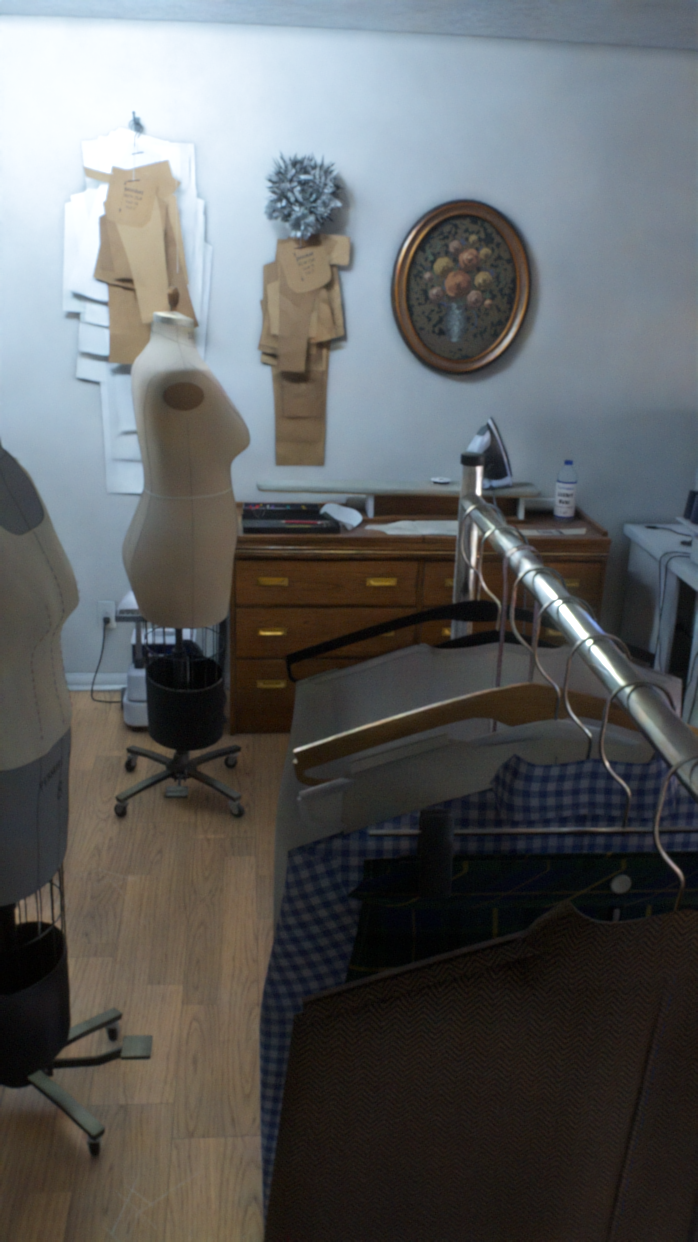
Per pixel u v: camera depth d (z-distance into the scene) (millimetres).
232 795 3697
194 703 3604
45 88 3980
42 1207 2197
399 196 4212
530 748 932
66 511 4486
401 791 938
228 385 4383
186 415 3280
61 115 4014
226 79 4025
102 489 4471
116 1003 2804
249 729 4357
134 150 3986
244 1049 2661
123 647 4694
